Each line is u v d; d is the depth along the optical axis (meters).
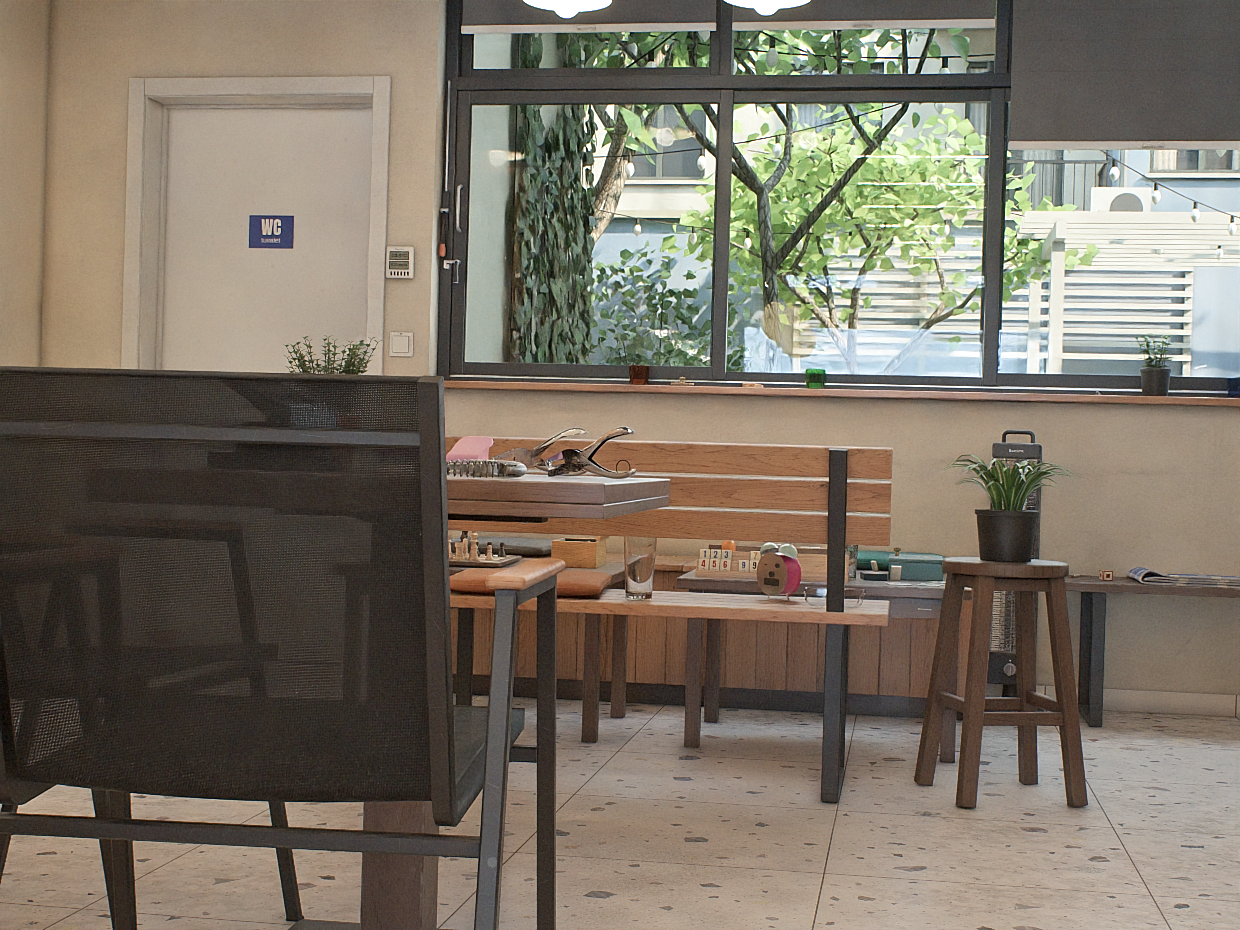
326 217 6.183
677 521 3.958
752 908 2.977
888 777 4.265
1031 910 3.018
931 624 5.241
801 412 5.747
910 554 5.429
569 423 5.875
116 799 2.151
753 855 3.378
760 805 3.871
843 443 5.724
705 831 3.583
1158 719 5.408
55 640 1.694
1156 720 5.385
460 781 1.795
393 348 5.963
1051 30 5.652
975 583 3.976
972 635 3.954
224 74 6.081
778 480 3.900
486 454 2.551
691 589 4.618
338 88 5.997
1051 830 3.694
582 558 4.871
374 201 5.975
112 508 1.647
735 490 3.921
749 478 3.914
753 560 4.655
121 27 6.144
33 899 2.899
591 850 3.380
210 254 6.255
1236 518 5.519
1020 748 4.222
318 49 6.024
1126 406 5.575
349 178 6.169
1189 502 5.543
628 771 4.244
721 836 3.540
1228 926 2.949
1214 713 5.522
